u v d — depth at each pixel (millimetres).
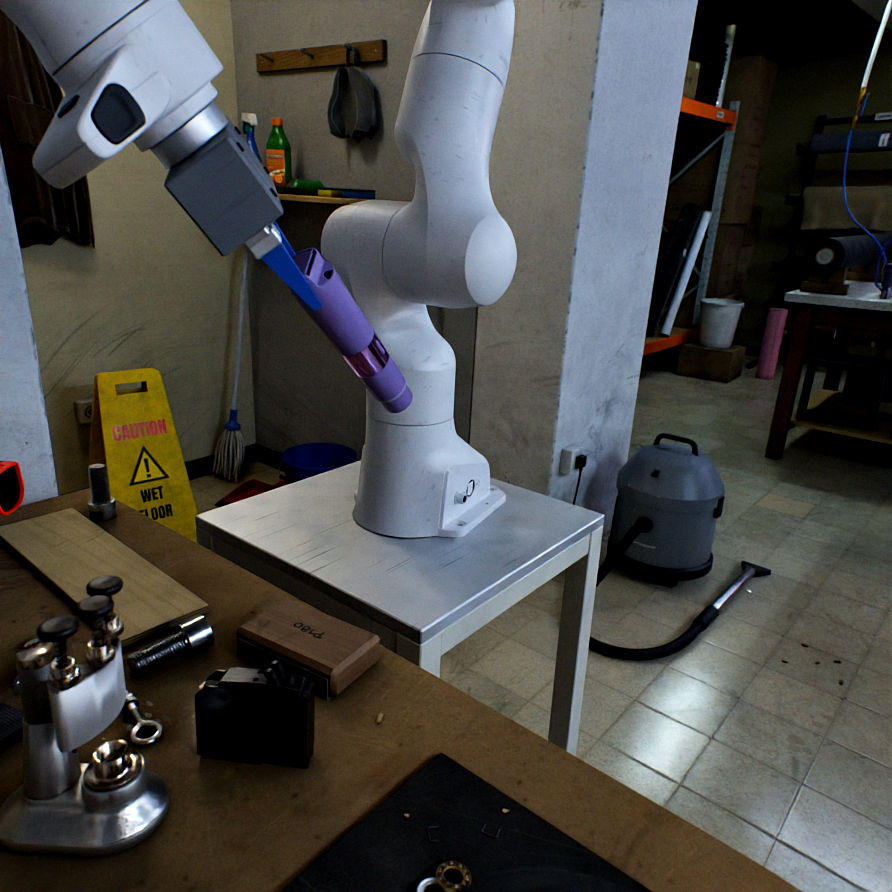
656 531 2391
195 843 458
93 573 743
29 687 437
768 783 1670
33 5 410
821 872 1471
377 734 552
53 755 454
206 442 3208
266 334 3171
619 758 1714
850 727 1865
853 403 4111
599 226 2207
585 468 2560
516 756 537
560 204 2134
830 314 3486
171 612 681
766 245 6120
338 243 840
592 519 964
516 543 886
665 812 497
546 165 2135
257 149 2739
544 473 2390
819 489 3415
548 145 2117
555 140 2100
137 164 2694
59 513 871
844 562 2722
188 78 438
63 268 2584
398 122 808
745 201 5638
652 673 2025
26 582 740
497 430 2474
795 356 3613
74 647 641
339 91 2508
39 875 440
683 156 5638
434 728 561
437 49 779
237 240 463
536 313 2269
